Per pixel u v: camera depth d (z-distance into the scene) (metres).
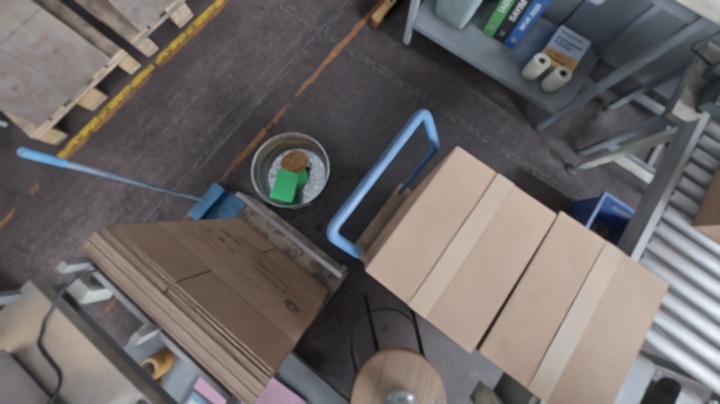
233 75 1.645
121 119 1.584
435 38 1.476
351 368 1.306
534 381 0.494
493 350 0.506
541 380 0.494
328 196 1.485
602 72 1.568
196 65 1.660
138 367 0.630
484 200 0.566
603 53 1.422
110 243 0.677
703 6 0.737
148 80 1.639
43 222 1.455
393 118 1.584
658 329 1.340
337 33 1.708
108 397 0.558
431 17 1.497
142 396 0.559
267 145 1.410
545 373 0.496
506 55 1.445
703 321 0.774
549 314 0.519
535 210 0.562
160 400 0.576
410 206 0.614
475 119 1.583
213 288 0.745
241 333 0.664
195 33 1.710
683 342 0.781
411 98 1.611
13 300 0.590
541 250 0.545
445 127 1.572
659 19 1.218
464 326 0.515
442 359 1.314
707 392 1.279
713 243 0.826
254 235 1.260
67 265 0.615
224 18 1.734
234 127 1.572
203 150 1.542
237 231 1.185
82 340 0.581
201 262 0.817
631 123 1.579
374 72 1.649
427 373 0.747
